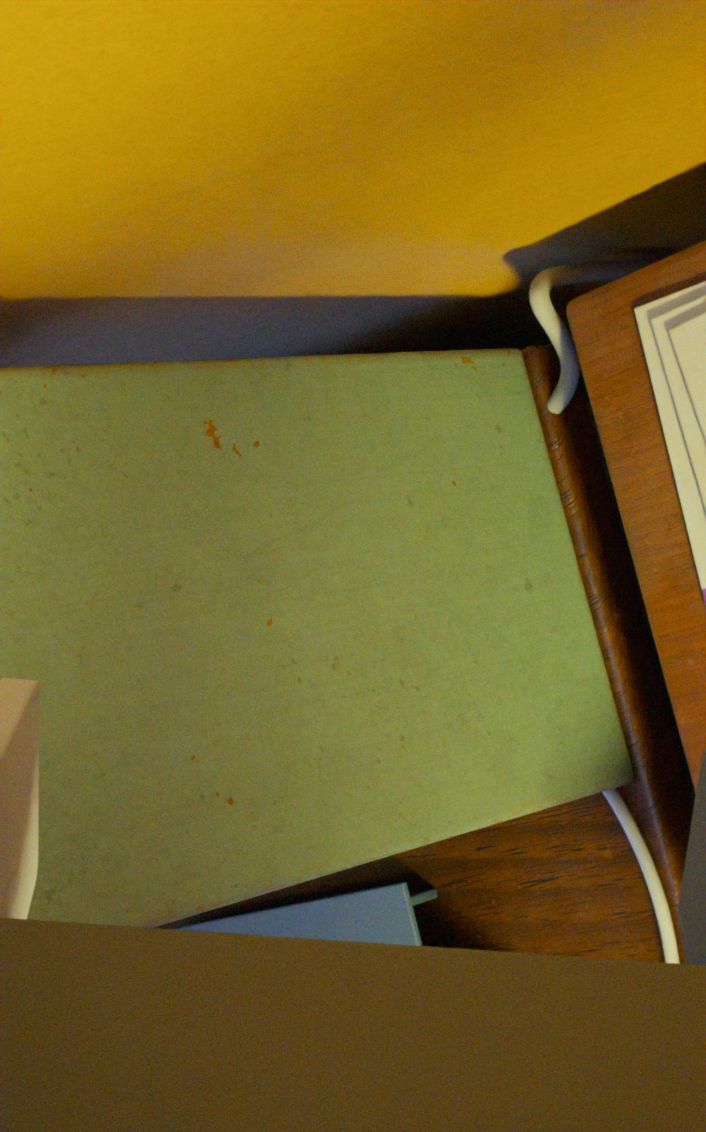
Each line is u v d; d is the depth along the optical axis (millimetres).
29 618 579
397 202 643
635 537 695
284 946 110
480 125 585
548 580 746
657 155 666
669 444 678
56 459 601
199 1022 104
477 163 623
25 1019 103
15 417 594
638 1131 98
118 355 752
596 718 746
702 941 168
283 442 668
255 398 664
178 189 573
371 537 686
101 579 601
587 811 772
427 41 505
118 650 599
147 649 607
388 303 780
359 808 651
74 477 604
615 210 725
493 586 724
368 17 479
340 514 679
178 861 595
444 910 829
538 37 523
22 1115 96
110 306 680
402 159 599
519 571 736
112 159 533
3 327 672
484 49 522
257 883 614
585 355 702
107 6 435
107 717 590
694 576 680
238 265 670
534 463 758
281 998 106
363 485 690
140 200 574
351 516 682
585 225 736
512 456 750
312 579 662
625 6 517
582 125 611
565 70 555
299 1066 101
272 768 629
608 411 697
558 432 766
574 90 575
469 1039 104
